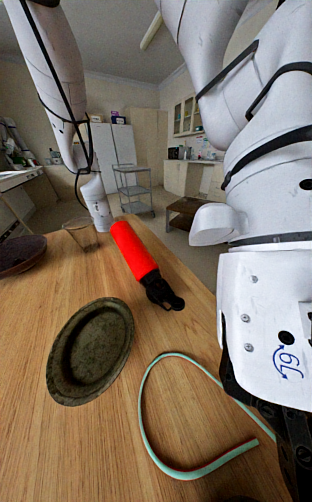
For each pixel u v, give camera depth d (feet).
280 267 0.258
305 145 0.259
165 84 10.850
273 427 0.254
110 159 10.949
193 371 0.635
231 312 0.286
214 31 0.337
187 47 0.382
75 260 1.344
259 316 0.255
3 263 1.264
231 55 6.504
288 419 0.239
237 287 0.282
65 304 0.946
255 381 0.243
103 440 0.489
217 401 0.557
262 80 0.340
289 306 0.243
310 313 0.213
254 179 0.301
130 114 10.389
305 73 0.270
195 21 0.333
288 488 0.254
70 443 0.486
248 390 0.247
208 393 0.576
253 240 0.450
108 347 0.685
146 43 6.728
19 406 0.563
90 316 0.752
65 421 0.527
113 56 7.813
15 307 0.939
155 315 0.861
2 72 7.579
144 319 0.842
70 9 5.237
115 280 1.112
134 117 10.624
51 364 0.537
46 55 0.545
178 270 1.184
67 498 0.408
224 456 0.448
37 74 0.659
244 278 0.278
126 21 5.793
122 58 8.004
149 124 11.434
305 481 0.232
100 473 0.438
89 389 0.480
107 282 1.097
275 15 0.299
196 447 0.471
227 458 0.444
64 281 1.121
